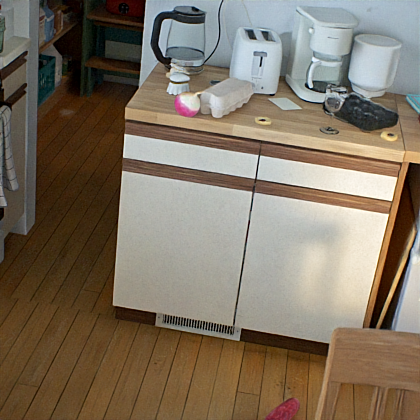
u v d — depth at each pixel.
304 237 2.830
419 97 3.082
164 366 2.957
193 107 2.630
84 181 4.236
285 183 2.754
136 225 2.905
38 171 4.281
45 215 3.865
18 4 3.229
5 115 2.900
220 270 2.935
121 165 4.464
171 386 2.863
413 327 2.894
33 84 3.439
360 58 2.945
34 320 3.117
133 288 3.021
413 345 1.540
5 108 2.926
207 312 3.020
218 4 3.117
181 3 3.135
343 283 2.886
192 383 2.890
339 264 2.856
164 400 2.793
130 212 2.886
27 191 3.600
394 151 2.629
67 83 5.374
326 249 2.838
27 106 3.412
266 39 3.106
